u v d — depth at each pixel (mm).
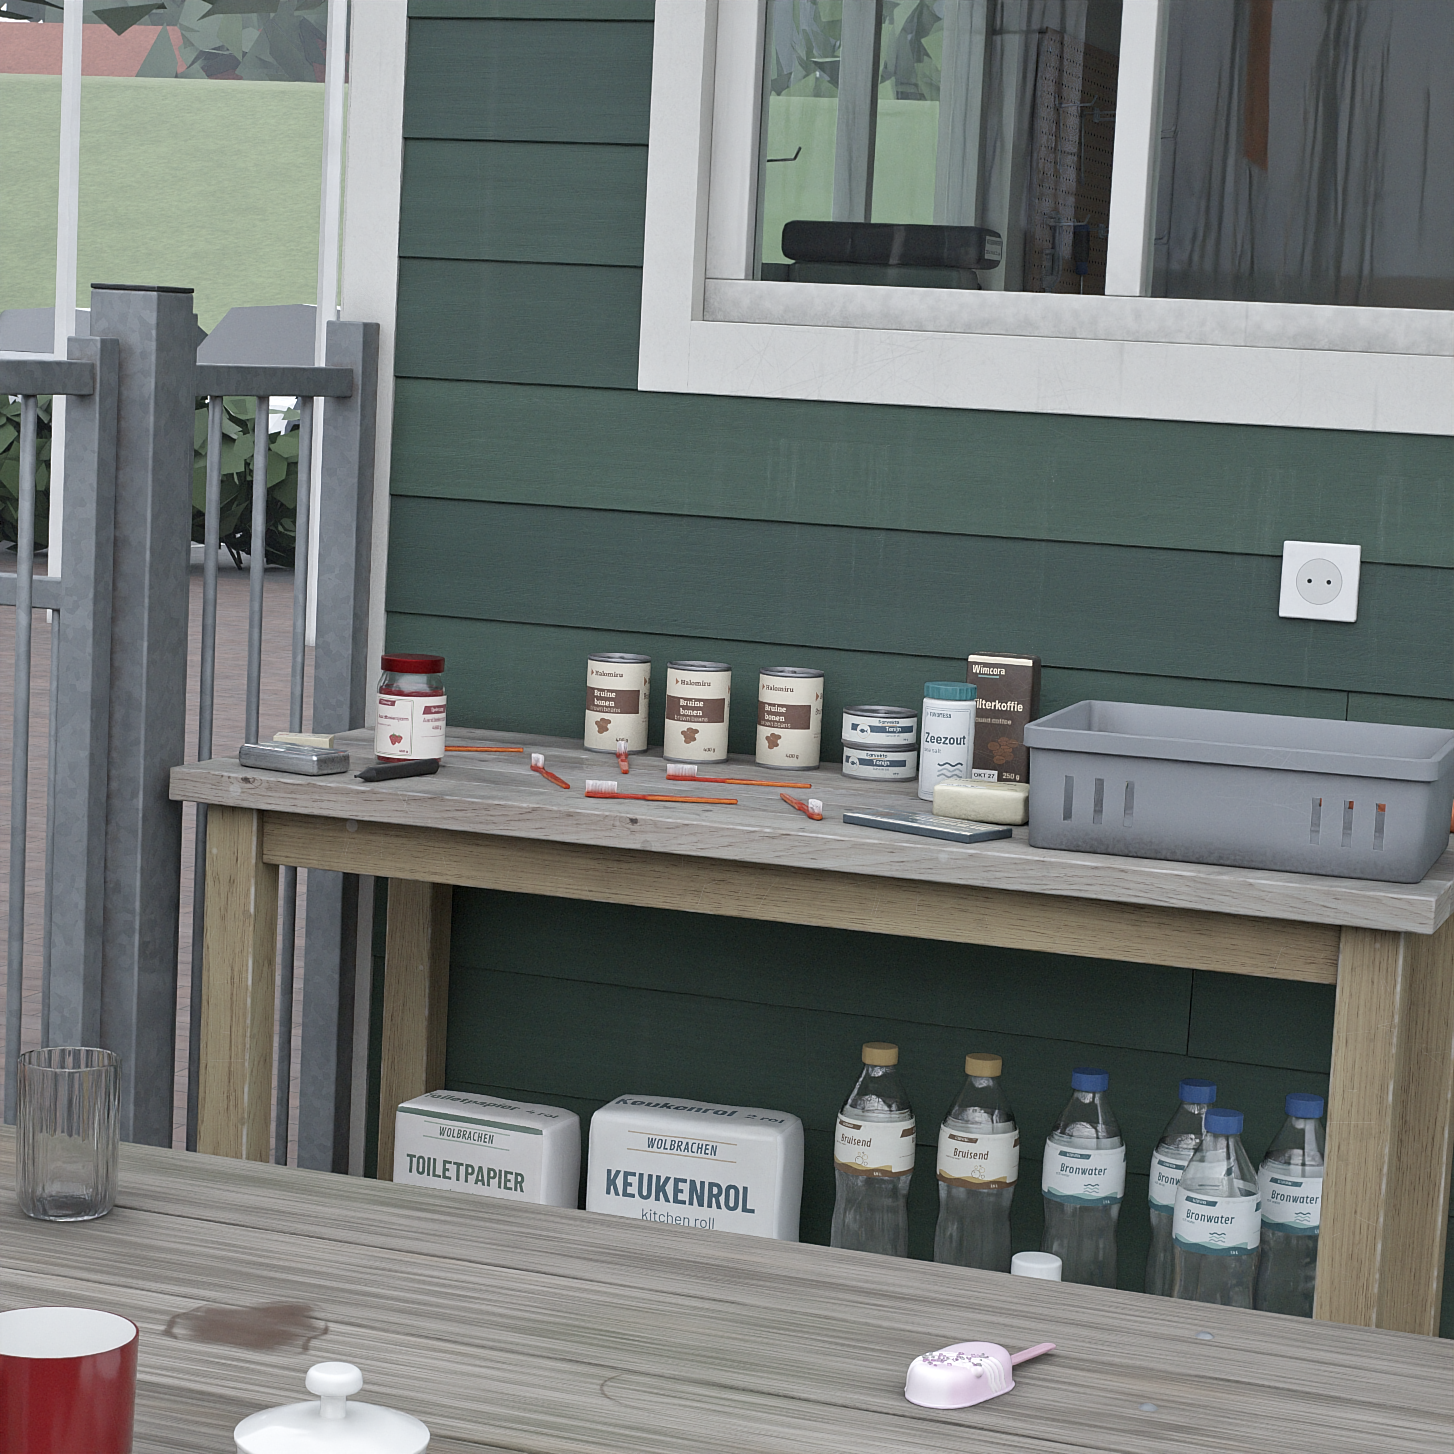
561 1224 2115
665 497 3800
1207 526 3582
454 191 3861
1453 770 3271
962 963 3728
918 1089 3760
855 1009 3776
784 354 3733
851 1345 1887
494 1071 3945
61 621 3379
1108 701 3430
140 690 3414
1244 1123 3630
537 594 3869
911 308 3714
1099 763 3143
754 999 3818
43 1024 3717
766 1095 3825
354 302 3915
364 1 3875
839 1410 1771
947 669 3704
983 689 3583
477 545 3892
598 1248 2063
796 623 3758
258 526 3710
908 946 3749
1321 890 3027
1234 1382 1863
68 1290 1918
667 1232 2108
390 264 3894
